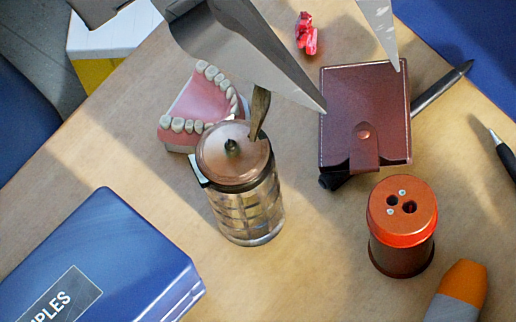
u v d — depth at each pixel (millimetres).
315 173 748
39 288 666
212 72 758
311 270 713
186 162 763
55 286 665
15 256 741
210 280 717
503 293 690
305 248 721
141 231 677
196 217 741
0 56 1156
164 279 660
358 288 703
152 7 931
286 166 753
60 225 686
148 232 677
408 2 805
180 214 744
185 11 410
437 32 789
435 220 655
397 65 431
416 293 697
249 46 419
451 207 724
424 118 759
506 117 752
